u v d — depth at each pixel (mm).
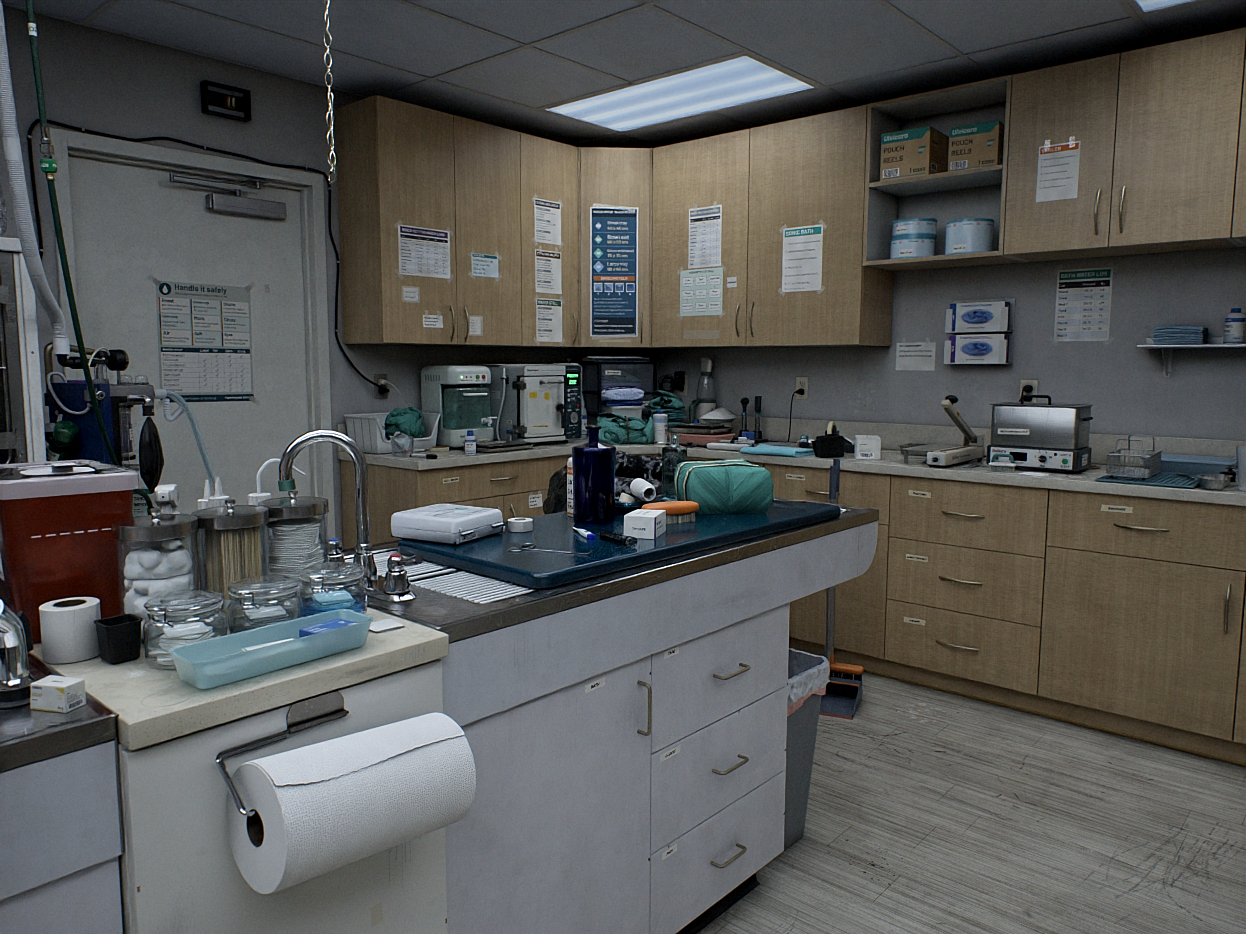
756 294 4347
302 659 1210
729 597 1979
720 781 2030
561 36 3331
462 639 1417
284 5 3063
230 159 3652
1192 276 3425
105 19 3195
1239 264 3324
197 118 3554
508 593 1606
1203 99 3084
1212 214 3093
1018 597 3353
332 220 4024
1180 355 3472
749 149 4311
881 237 4050
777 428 4689
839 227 4028
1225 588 2912
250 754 1147
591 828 1706
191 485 3720
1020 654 3365
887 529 3681
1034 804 2695
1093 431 3700
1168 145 3163
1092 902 2205
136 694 1105
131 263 3484
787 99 4139
